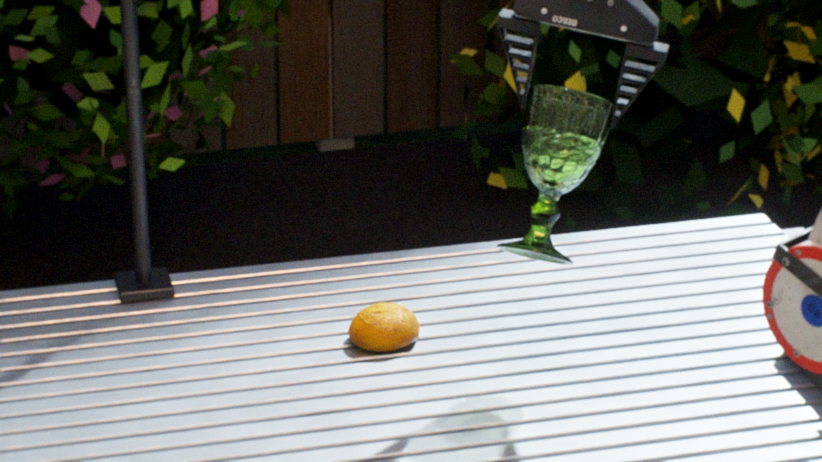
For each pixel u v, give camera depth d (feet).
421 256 7.712
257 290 7.427
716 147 16.601
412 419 6.546
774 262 5.827
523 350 6.979
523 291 7.422
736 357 6.932
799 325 5.819
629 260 7.684
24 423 6.495
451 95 16.683
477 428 6.490
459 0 16.382
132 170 7.221
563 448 6.350
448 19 16.417
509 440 6.406
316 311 7.264
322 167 16.177
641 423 6.508
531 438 6.423
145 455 6.306
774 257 5.816
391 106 16.562
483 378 6.813
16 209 15.368
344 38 16.214
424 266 7.626
